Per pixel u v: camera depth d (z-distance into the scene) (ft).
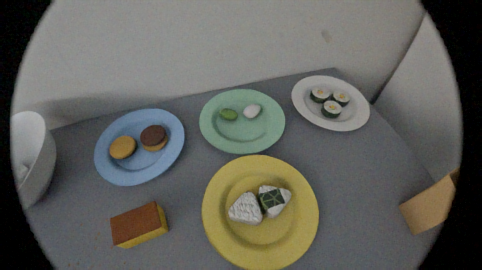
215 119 1.364
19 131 1.098
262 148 1.184
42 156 0.886
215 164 1.178
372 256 0.855
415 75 1.791
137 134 1.299
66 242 0.887
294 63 1.663
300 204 0.986
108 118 1.413
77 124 1.382
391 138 1.283
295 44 1.514
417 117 1.881
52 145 1.008
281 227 0.945
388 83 2.140
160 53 1.255
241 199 0.944
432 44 1.503
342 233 0.931
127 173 1.093
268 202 0.931
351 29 1.542
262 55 1.507
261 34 1.366
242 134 1.293
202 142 1.276
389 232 0.918
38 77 1.070
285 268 0.847
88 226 0.948
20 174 1.022
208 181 1.112
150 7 1.026
